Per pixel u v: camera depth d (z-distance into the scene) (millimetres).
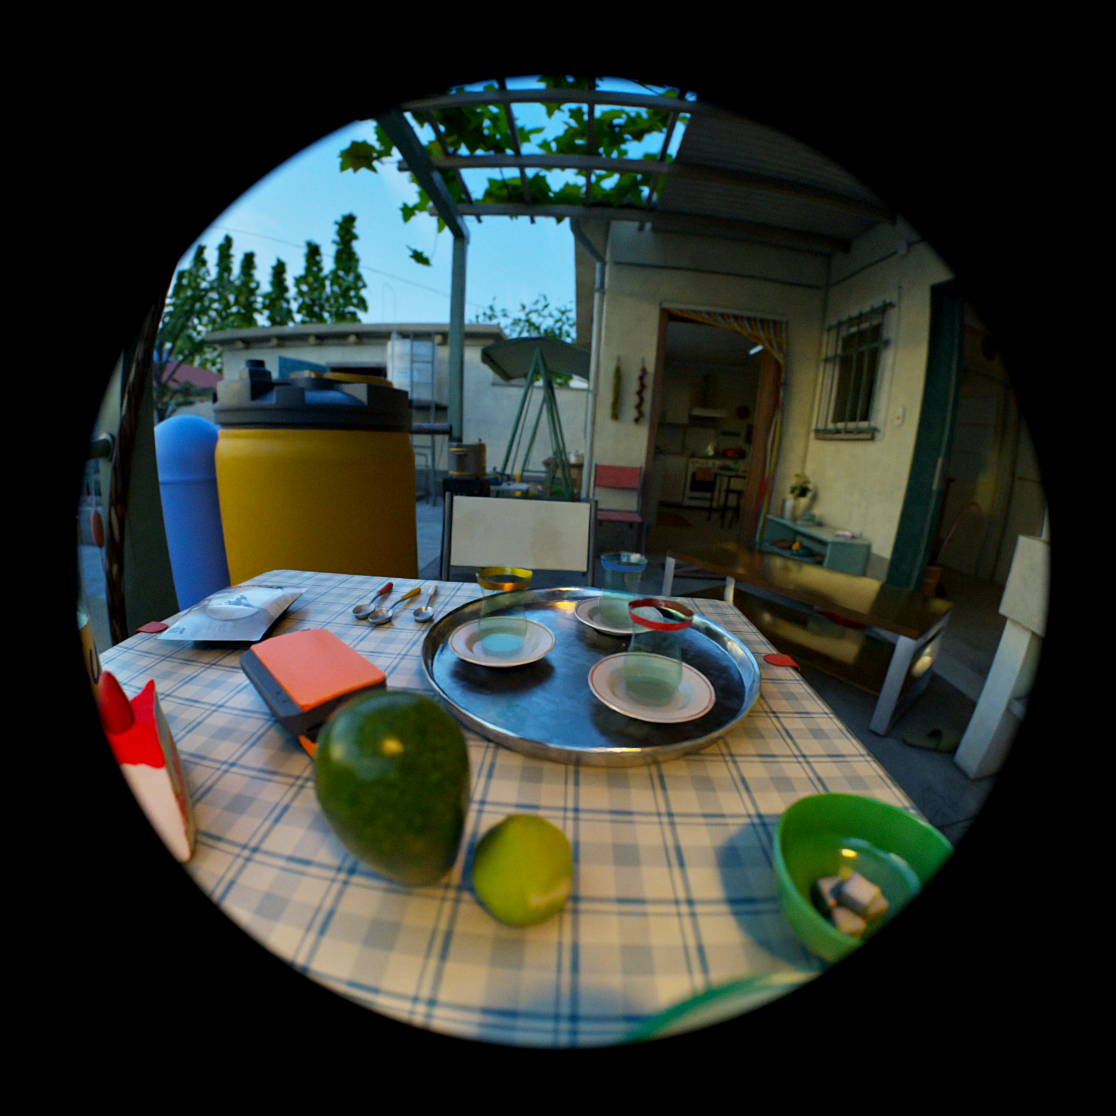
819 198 2142
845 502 2893
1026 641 1055
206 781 244
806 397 3336
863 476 2695
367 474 1849
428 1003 144
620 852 230
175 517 1894
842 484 2936
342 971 151
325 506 1761
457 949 172
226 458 1675
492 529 1081
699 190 2427
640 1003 151
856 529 2754
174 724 290
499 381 7116
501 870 178
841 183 2015
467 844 229
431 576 3002
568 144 2162
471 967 164
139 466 780
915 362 2181
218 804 229
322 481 1729
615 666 405
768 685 417
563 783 281
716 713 363
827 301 3102
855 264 2686
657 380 3346
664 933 184
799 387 3317
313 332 6081
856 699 1721
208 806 226
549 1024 141
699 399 7483
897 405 2357
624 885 210
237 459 1650
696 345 6091
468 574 3096
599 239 3408
